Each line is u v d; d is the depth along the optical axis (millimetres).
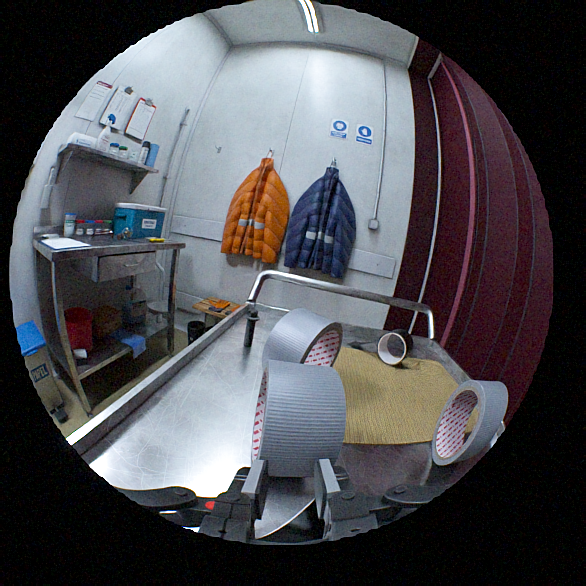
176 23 522
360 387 317
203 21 818
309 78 1582
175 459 133
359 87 1516
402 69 1354
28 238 514
